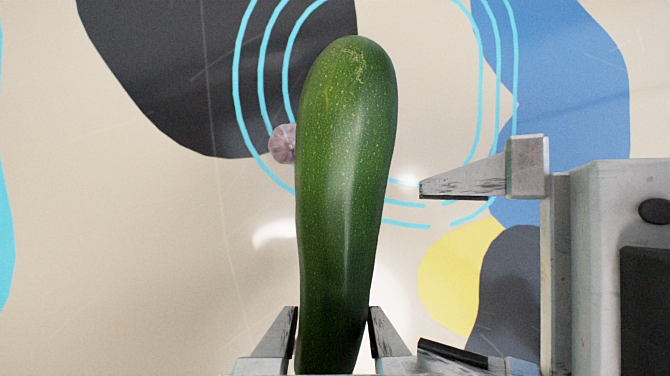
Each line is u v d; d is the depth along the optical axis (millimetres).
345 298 119
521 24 401
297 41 361
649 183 56
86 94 331
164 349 352
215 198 354
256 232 362
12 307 327
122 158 338
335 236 114
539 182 81
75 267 335
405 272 390
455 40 389
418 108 385
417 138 386
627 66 427
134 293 345
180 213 349
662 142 440
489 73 397
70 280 335
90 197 335
